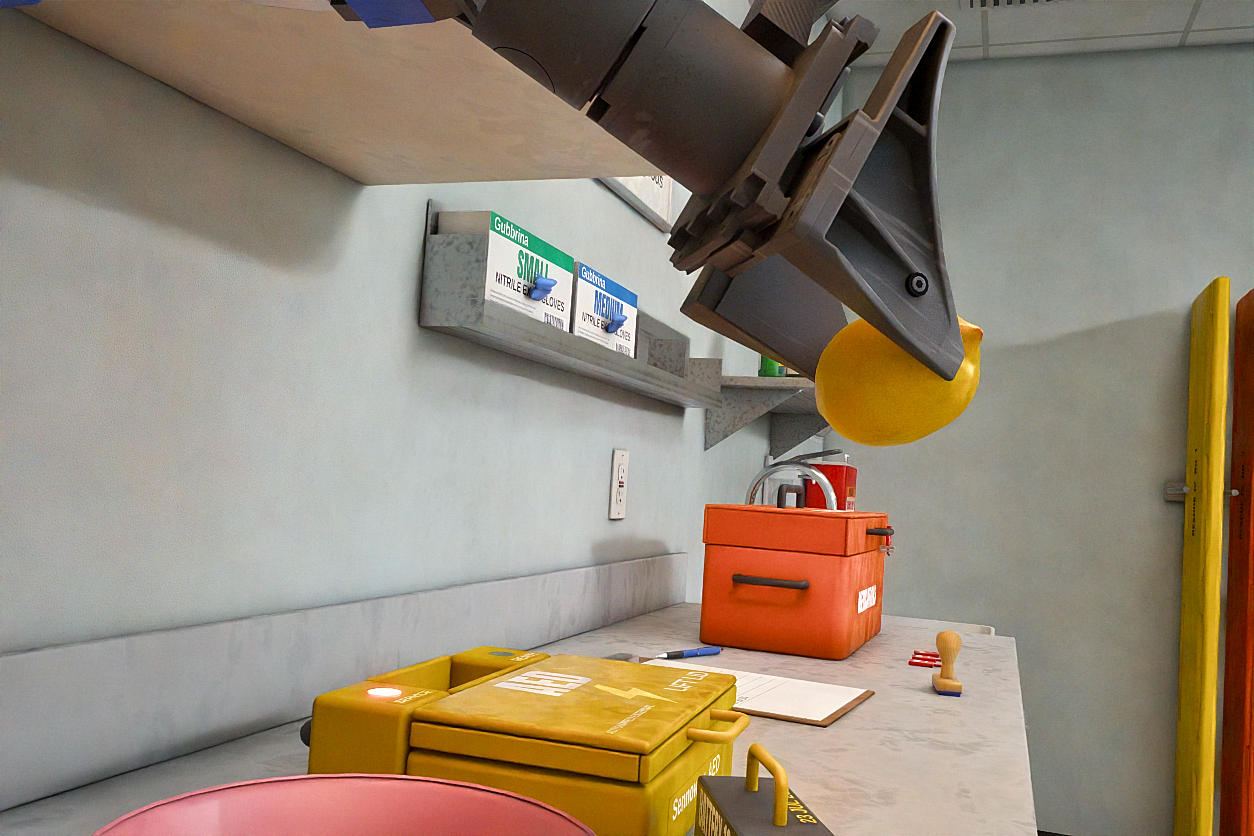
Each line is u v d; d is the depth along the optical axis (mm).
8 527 694
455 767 657
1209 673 2974
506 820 516
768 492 2892
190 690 838
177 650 823
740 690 1234
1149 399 3486
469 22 425
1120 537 3482
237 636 887
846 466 3417
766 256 363
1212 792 2952
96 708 750
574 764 634
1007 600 3581
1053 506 3557
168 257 815
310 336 985
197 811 488
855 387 391
